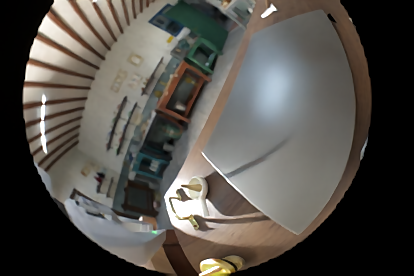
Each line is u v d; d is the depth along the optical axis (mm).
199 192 145
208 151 167
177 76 2283
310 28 68
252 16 298
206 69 2637
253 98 139
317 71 61
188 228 101
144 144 2092
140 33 2327
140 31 2317
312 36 66
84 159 1586
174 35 2729
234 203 91
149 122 2087
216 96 2035
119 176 2136
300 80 81
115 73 2194
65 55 646
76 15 418
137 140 2328
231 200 98
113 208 979
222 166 126
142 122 2565
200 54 3046
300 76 82
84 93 1718
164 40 2612
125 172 2360
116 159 2263
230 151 129
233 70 259
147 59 2498
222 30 3128
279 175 61
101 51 1737
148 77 2554
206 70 2669
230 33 3106
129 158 2176
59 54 487
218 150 149
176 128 2553
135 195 1832
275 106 102
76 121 1571
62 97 878
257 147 100
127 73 2327
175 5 2424
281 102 97
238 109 156
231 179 103
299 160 53
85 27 795
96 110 2023
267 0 210
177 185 214
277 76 114
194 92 2660
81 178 986
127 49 2250
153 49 2528
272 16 188
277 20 167
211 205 113
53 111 625
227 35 3207
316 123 52
